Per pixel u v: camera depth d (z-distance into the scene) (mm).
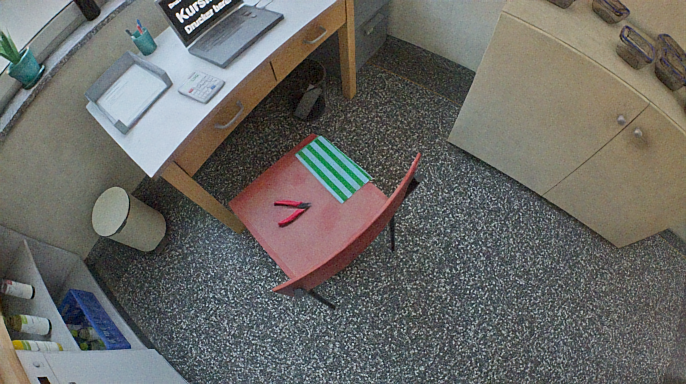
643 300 1113
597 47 713
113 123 819
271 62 975
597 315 1131
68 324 967
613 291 1168
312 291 923
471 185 1477
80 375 580
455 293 1261
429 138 1605
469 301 1241
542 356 1092
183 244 1419
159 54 977
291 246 931
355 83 1671
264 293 1307
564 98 858
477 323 1196
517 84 955
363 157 1574
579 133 918
